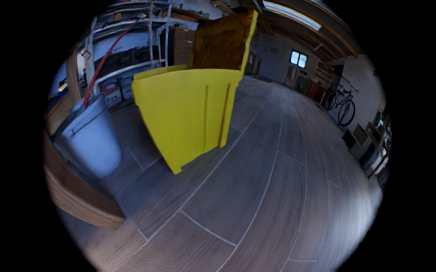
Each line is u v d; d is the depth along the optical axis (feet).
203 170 1.143
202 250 0.535
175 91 0.590
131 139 1.350
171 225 0.667
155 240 0.515
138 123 1.673
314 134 2.103
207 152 1.339
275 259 0.408
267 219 0.761
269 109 2.681
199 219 0.755
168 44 2.926
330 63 4.664
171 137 0.805
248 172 1.171
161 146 0.739
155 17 1.600
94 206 0.246
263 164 1.270
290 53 9.224
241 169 1.196
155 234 0.562
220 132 1.261
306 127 2.304
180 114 0.734
